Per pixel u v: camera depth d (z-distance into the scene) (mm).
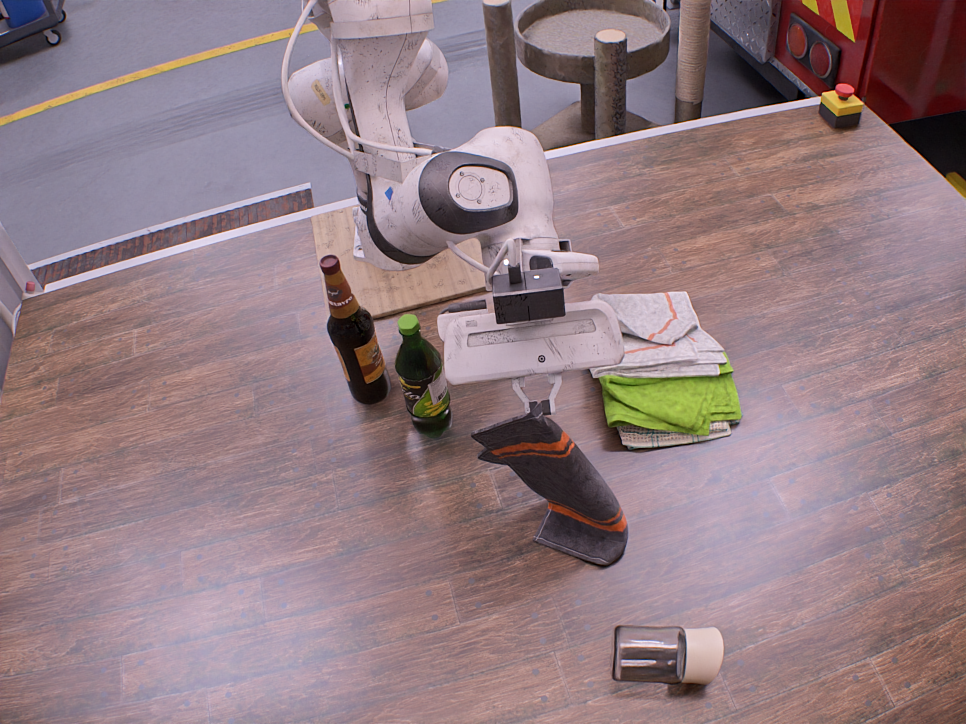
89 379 1287
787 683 851
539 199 833
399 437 1147
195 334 1333
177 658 940
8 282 1530
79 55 3978
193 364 1286
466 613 956
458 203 771
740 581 946
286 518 1071
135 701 902
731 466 1058
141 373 1284
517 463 956
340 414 1185
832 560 948
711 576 955
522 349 852
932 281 1252
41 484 1144
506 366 852
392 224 837
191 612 984
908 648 855
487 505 1057
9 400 1274
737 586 942
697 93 2477
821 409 1104
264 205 2751
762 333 1212
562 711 862
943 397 1092
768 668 867
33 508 1114
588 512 960
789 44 2201
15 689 915
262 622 968
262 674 921
